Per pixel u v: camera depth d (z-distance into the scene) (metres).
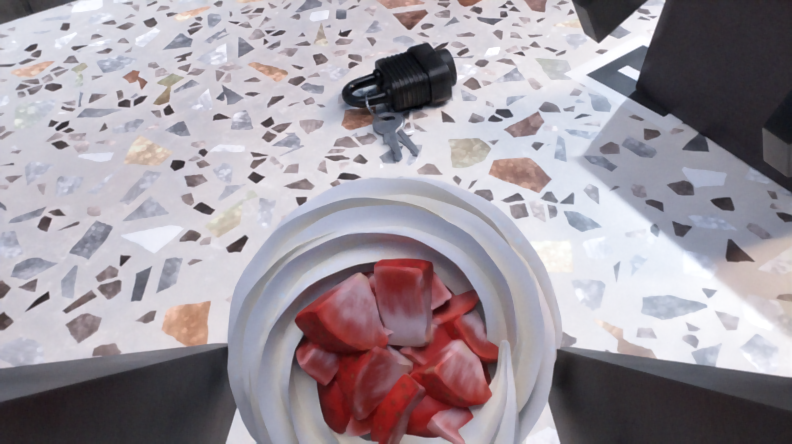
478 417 0.104
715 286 0.300
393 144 0.383
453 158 0.377
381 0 0.531
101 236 0.340
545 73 0.440
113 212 0.354
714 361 0.271
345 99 0.406
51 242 0.338
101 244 0.336
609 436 0.091
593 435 0.098
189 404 0.096
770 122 0.093
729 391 0.061
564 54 0.458
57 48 0.492
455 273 0.112
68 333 0.294
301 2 0.534
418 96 0.403
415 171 0.369
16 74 0.466
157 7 0.538
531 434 0.250
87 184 0.372
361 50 0.473
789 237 0.321
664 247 0.319
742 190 0.347
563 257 0.317
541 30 0.484
